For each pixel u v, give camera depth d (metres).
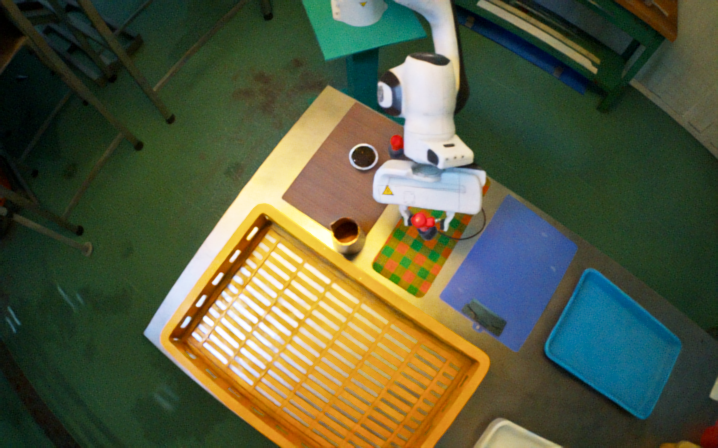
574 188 1.849
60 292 1.686
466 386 0.729
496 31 2.152
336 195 0.935
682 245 1.741
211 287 0.832
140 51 2.168
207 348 0.828
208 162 1.905
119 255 1.755
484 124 1.958
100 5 2.374
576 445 0.738
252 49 2.127
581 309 0.844
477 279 0.873
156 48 2.168
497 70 2.070
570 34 1.933
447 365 0.810
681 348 0.795
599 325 0.830
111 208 1.834
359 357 0.825
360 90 1.598
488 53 2.108
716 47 1.381
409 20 1.220
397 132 0.985
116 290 1.700
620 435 0.735
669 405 0.746
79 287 1.699
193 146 1.935
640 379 0.777
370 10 1.163
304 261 0.884
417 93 0.625
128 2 2.350
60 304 1.666
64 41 2.273
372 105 1.739
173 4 2.299
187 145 1.937
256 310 0.857
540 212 0.923
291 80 2.048
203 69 2.092
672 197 1.831
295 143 0.983
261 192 0.944
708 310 1.613
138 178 1.885
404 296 0.866
